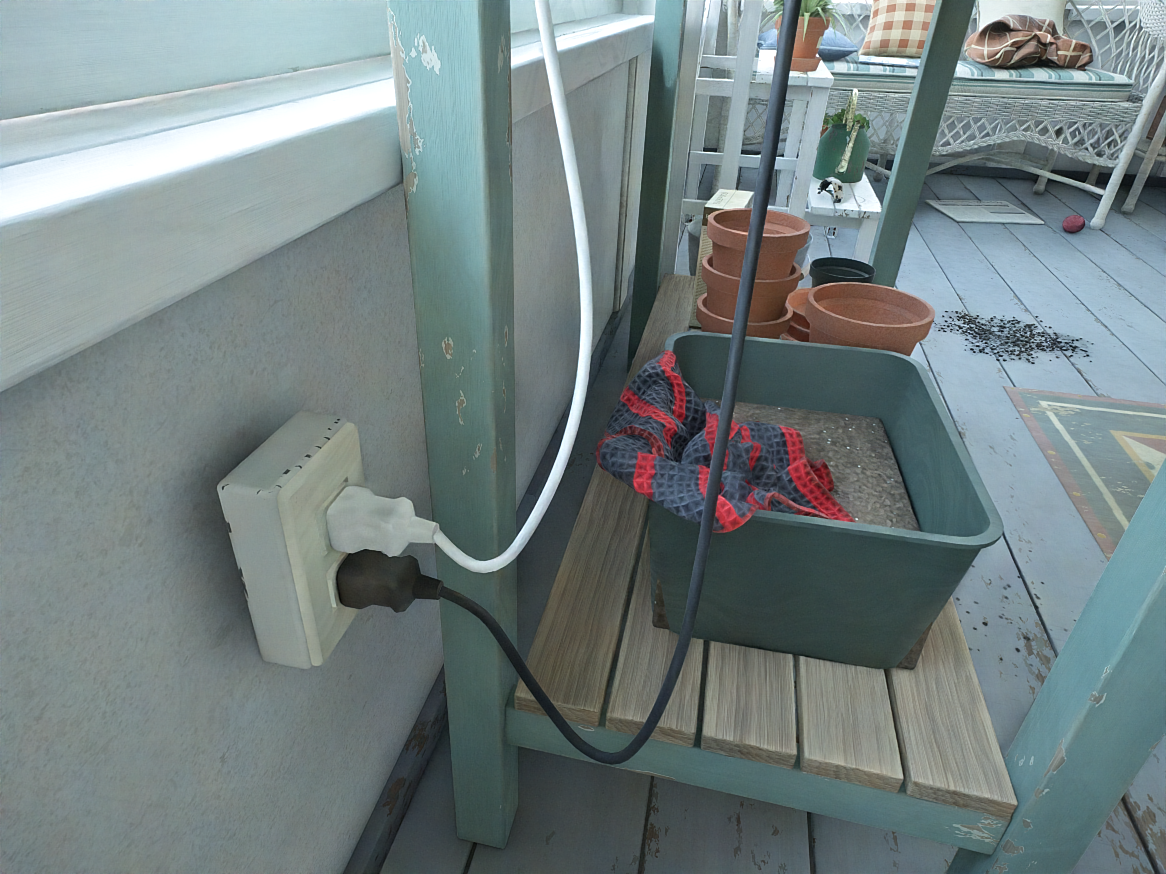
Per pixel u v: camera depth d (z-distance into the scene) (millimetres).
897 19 2646
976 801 509
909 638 564
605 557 695
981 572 1001
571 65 703
